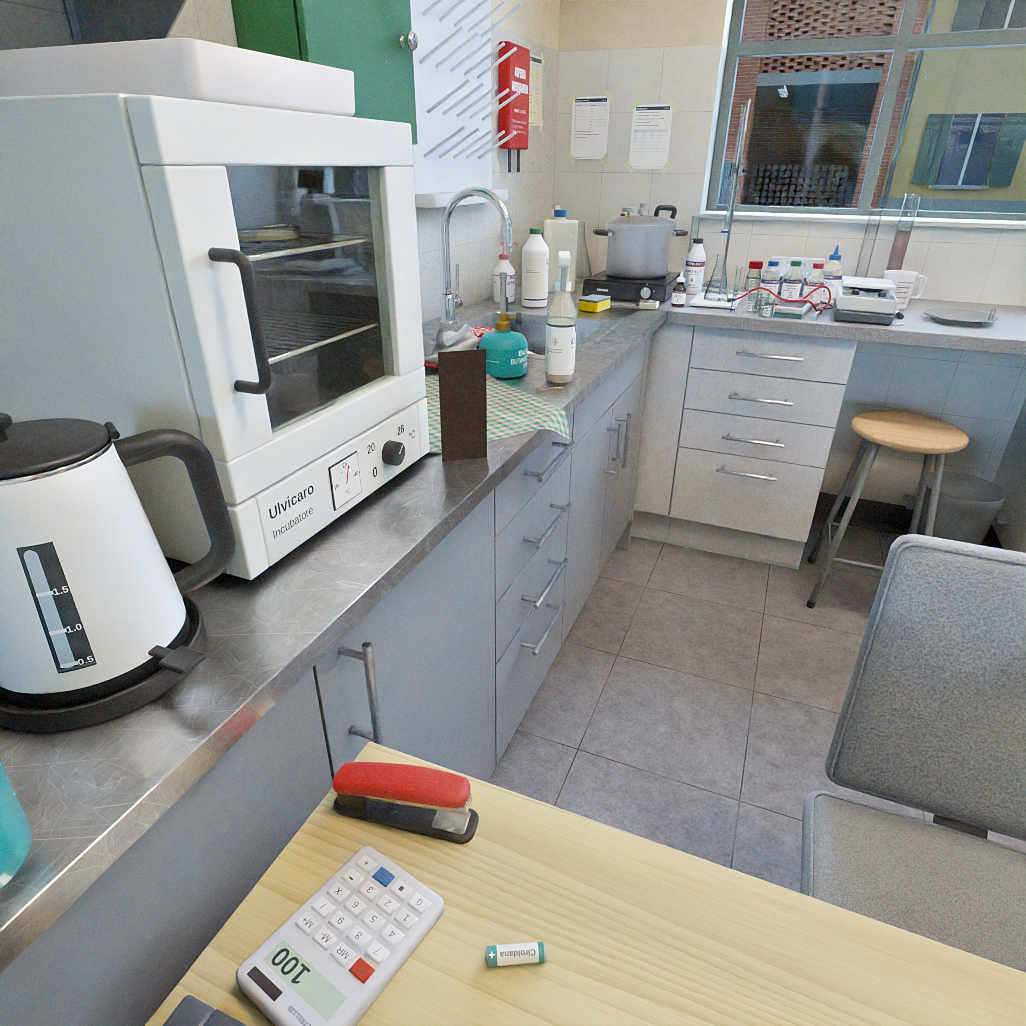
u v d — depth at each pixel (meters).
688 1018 0.510
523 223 2.478
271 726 0.675
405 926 0.554
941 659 0.887
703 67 2.327
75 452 0.496
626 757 1.668
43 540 0.490
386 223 0.826
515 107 2.140
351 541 0.814
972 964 0.547
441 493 0.935
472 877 0.610
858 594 2.316
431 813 0.660
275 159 0.633
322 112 0.720
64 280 0.623
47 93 0.630
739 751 1.688
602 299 2.101
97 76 0.600
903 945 0.560
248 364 0.650
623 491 2.234
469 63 1.874
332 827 0.654
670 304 2.232
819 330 1.990
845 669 1.969
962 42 2.153
